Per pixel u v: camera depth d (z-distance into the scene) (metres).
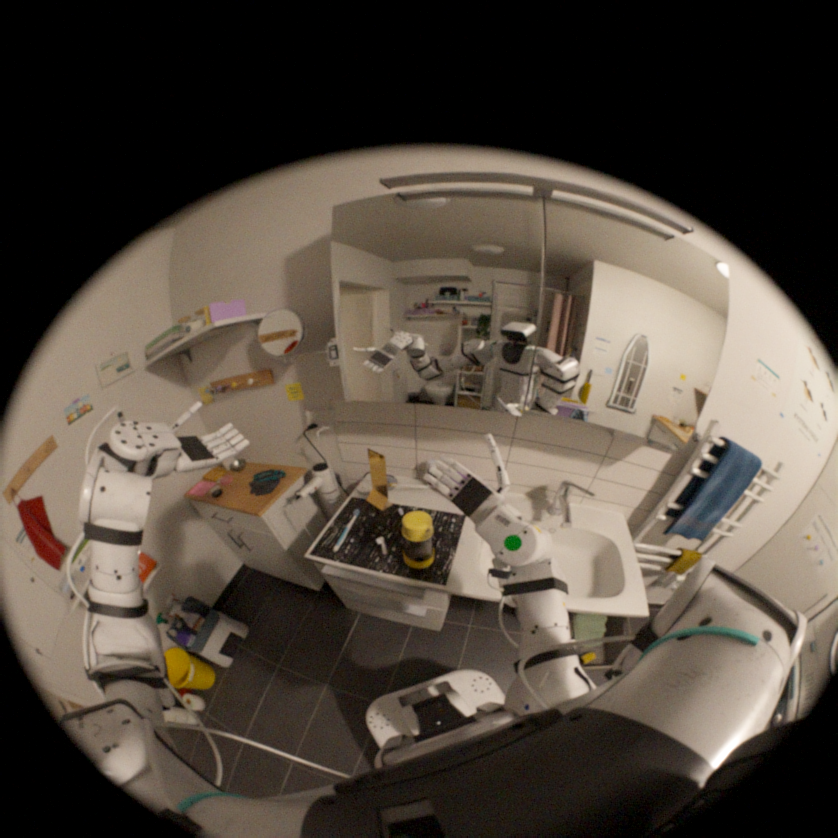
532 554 0.377
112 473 0.148
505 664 1.196
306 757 0.736
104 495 0.135
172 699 0.161
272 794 0.472
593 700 0.079
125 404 0.520
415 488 0.956
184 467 0.296
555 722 0.070
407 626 1.377
